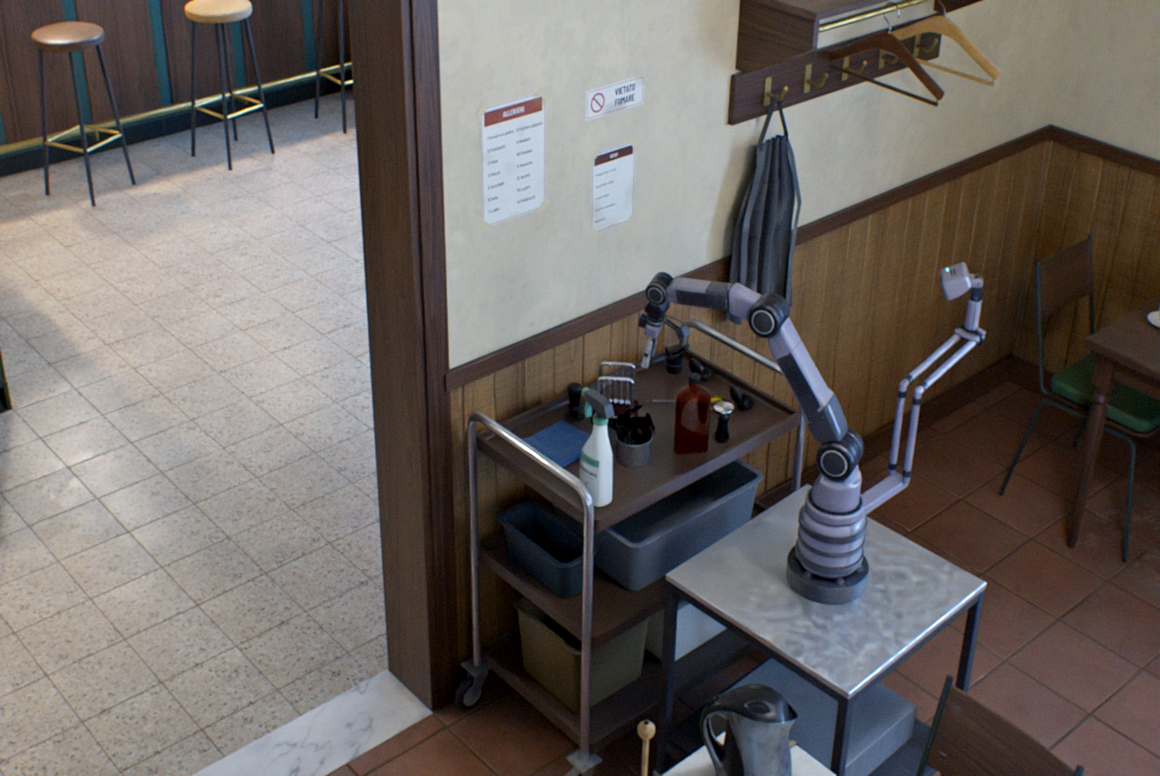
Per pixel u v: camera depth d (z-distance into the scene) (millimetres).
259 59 8273
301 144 7999
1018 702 4291
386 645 4450
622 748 4096
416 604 4077
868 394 5239
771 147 4263
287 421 5542
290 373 5853
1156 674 4409
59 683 4275
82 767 3991
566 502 3597
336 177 7608
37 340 6044
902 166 4864
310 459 5321
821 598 3498
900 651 3362
